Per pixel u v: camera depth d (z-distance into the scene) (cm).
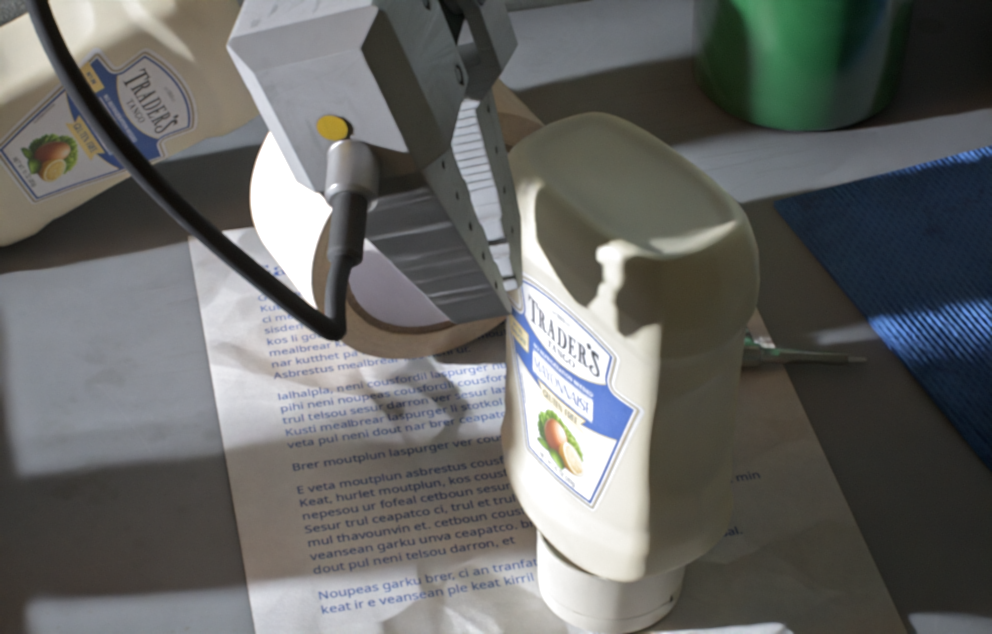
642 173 55.2
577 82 83.5
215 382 70.8
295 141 47.0
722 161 79.7
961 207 77.3
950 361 71.2
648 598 62.0
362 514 66.4
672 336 53.4
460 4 49.6
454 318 52.7
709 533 59.1
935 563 64.9
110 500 67.0
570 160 55.6
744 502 66.7
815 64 78.7
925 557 65.1
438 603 63.7
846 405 70.0
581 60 84.6
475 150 51.8
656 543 58.4
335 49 45.4
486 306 52.2
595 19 86.7
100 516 66.4
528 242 55.4
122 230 76.8
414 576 64.5
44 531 66.0
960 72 83.9
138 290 74.4
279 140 47.6
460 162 52.0
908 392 70.4
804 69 78.8
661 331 53.2
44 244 76.2
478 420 69.4
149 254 75.8
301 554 65.1
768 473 67.6
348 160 46.5
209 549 65.4
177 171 79.4
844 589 64.0
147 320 73.2
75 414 69.8
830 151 80.1
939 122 81.4
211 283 74.5
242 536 65.7
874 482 67.4
